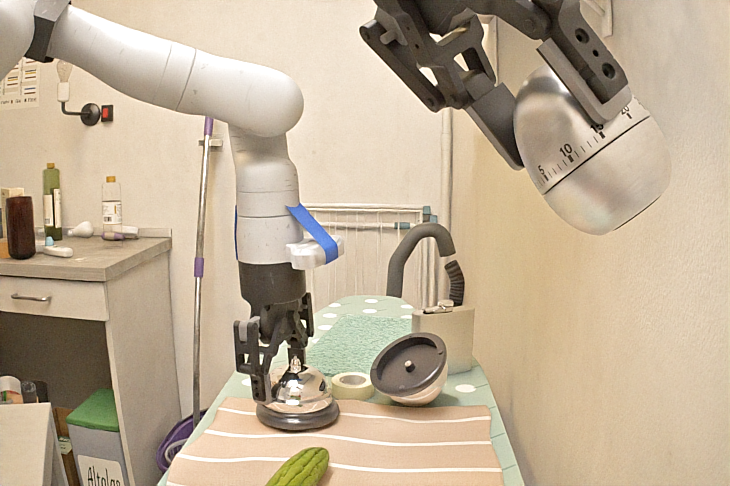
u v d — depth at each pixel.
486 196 1.199
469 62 0.279
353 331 1.030
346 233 1.953
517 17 0.207
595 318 0.510
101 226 2.028
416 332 0.819
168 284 2.015
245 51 1.922
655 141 0.219
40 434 0.792
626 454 0.405
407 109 1.930
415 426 0.678
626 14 0.421
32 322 2.098
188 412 2.116
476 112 0.268
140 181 1.998
